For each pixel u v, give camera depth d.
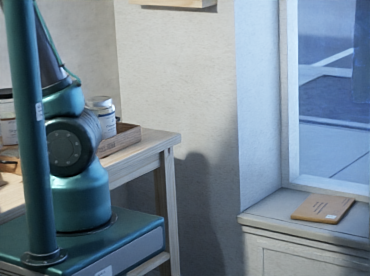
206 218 2.910
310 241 2.677
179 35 2.771
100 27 2.853
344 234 2.605
